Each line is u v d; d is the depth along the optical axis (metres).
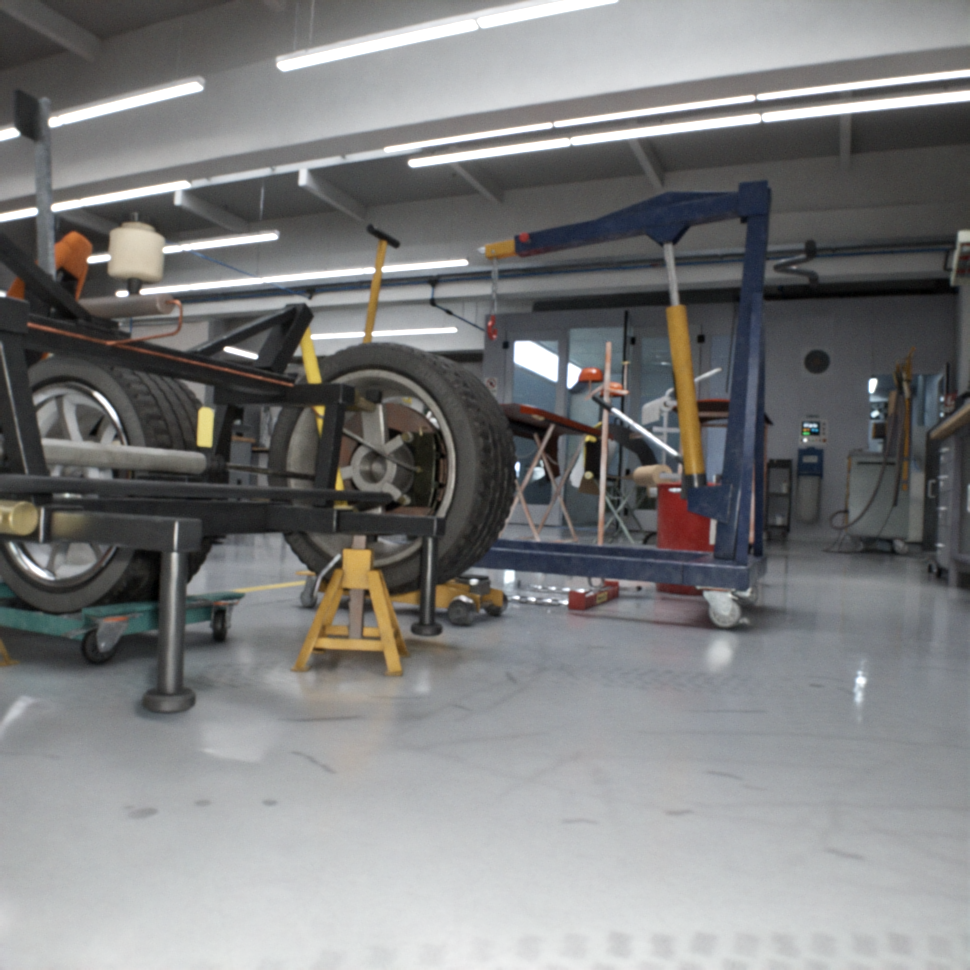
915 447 11.546
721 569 2.460
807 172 8.981
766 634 2.404
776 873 0.812
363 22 5.954
